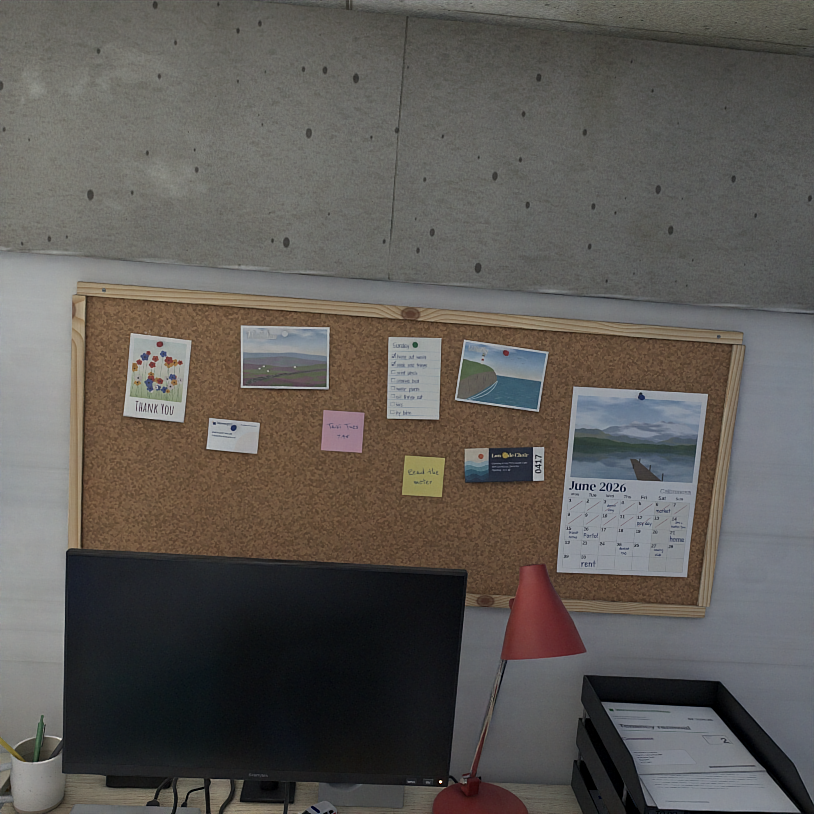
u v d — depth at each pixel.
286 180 1.339
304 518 1.467
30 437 1.427
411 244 1.367
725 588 1.546
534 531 1.496
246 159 1.331
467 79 1.332
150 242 1.341
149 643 1.144
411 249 1.368
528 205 1.368
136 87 1.304
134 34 1.292
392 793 1.425
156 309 1.397
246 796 1.417
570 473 1.483
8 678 1.490
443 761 1.197
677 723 1.437
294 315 1.412
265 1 1.295
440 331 1.431
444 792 1.454
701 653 1.563
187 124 1.317
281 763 1.182
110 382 1.411
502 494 1.482
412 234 1.364
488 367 1.445
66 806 1.368
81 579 1.124
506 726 1.562
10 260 1.381
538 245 1.379
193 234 1.343
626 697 1.507
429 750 1.193
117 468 1.434
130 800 1.396
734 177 1.382
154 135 1.317
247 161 1.331
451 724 1.190
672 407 1.476
